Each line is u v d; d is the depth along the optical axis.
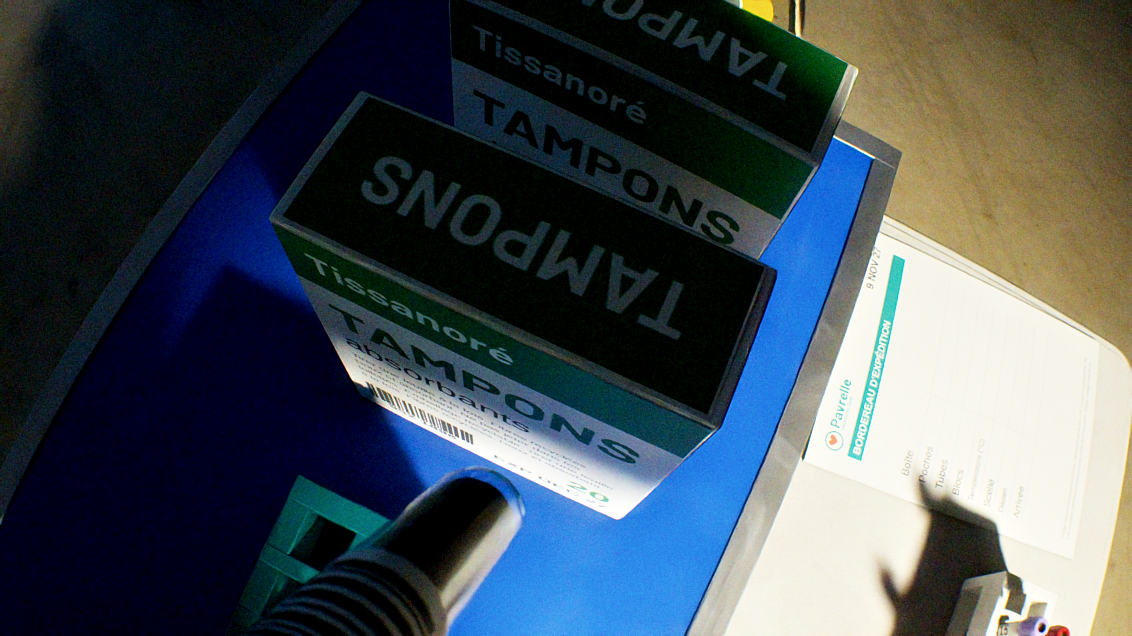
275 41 1.568
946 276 0.622
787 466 0.324
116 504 0.286
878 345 0.589
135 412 0.304
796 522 0.531
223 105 1.490
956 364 0.590
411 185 0.188
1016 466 0.559
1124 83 1.873
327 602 0.057
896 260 0.622
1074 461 0.566
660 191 0.252
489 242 0.184
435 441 0.315
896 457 0.554
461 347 0.200
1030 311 0.619
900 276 0.617
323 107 0.374
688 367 0.177
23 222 1.339
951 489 0.547
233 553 0.286
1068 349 0.609
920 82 1.712
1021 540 0.534
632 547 0.306
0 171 1.380
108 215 1.366
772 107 0.209
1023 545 0.536
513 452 0.281
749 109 0.208
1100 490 0.560
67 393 0.301
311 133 0.367
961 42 1.799
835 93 0.215
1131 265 1.586
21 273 1.295
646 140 0.233
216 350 0.319
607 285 0.183
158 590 0.275
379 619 0.058
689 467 0.321
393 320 0.206
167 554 0.282
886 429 0.562
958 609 0.508
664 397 0.174
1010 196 1.608
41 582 0.266
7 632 0.252
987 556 0.530
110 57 1.524
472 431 0.280
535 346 0.177
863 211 0.380
